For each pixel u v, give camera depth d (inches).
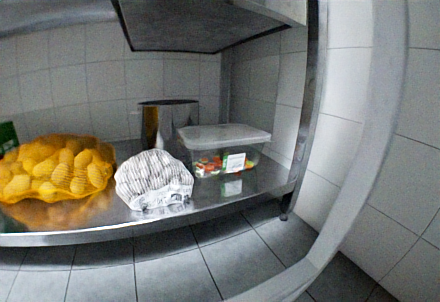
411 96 7.93
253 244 17.71
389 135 4.05
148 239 17.62
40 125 22.52
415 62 6.94
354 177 5.49
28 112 20.55
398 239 8.86
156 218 12.26
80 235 9.64
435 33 4.65
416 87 7.38
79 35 20.87
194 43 22.79
